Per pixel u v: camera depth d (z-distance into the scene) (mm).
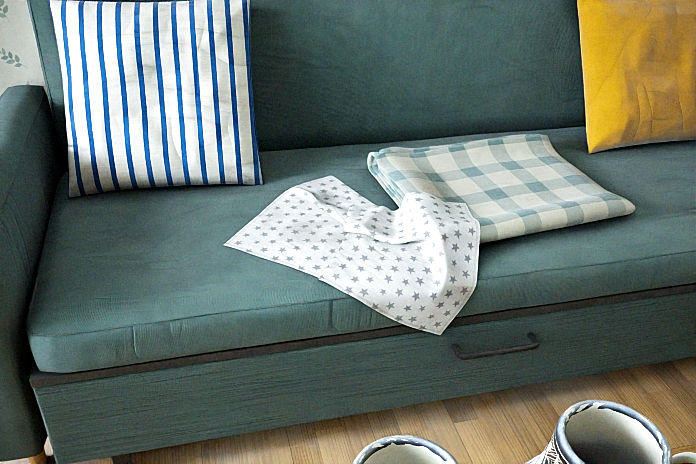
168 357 1257
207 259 1351
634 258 1434
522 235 1431
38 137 1551
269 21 1655
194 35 1497
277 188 1592
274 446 1494
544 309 1440
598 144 1786
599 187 1583
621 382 1692
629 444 735
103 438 1331
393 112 1870
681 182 1686
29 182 1419
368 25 1717
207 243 1400
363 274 1327
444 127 1938
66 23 1482
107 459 1452
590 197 1507
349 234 1415
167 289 1267
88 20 1475
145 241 1403
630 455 741
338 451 1487
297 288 1291
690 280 1498
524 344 1485
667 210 1567
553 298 1421
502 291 1375
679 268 1465
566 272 1393
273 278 1306
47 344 1182
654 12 1756
